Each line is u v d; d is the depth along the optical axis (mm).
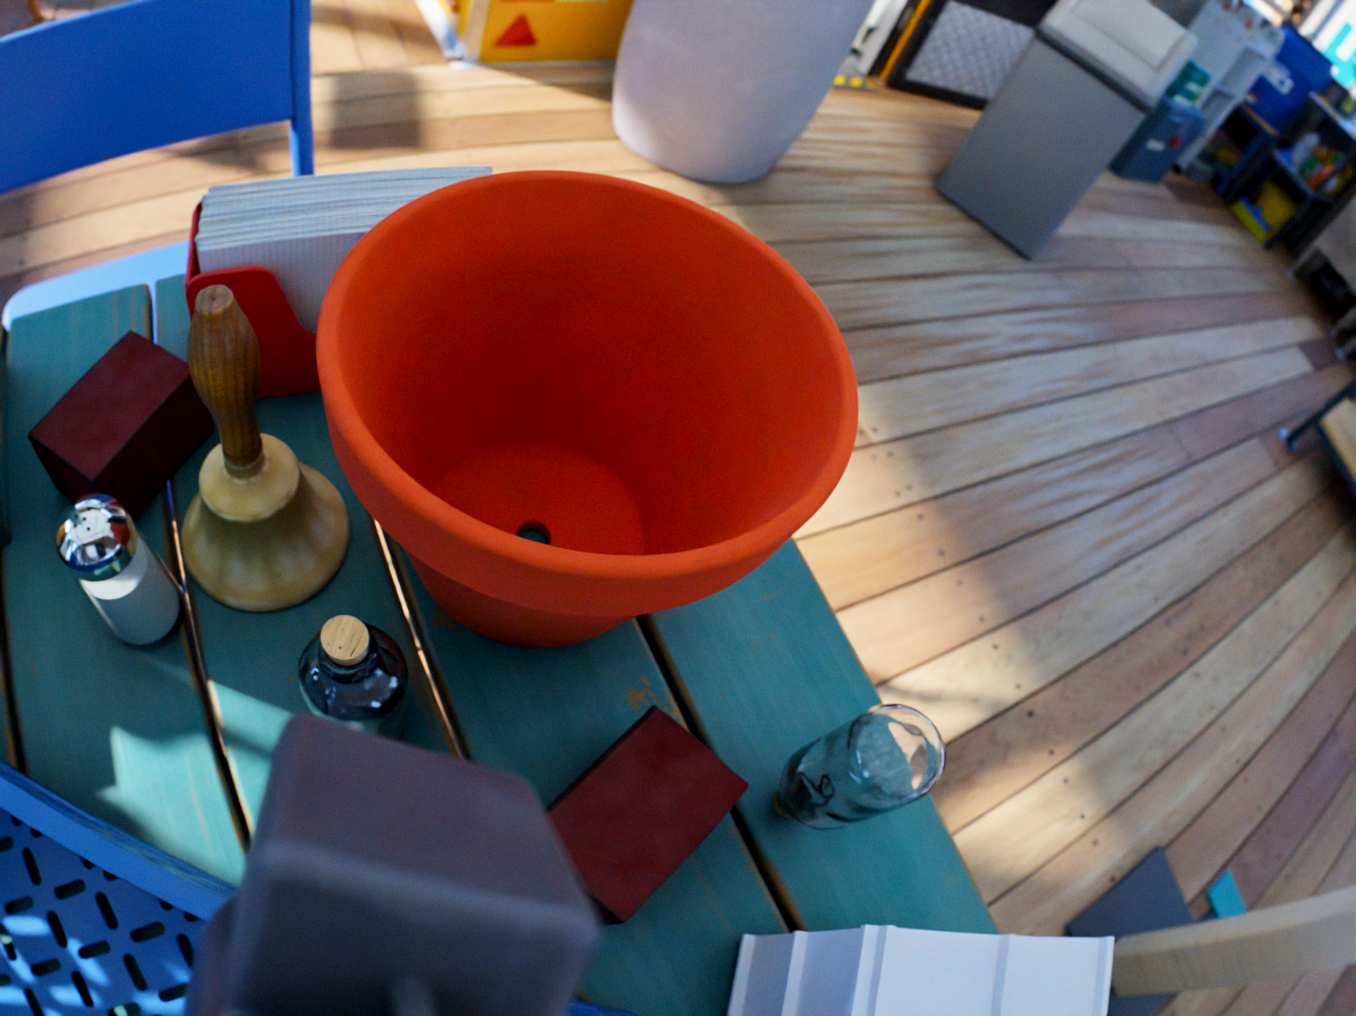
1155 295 2290
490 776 92
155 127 549
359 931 58
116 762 275
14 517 309
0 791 156
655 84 1603
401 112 1689
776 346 313
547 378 373
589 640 371
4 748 257
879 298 1773
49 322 366
